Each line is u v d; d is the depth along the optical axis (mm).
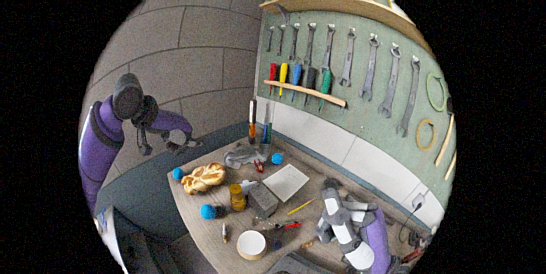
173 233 668
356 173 483
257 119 858
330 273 176
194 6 179
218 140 744
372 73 252
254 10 388
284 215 413
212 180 434
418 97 131
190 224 313
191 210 363
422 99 115
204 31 322
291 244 313
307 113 576
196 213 359
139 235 297
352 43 247
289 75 517
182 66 360
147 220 422
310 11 267
